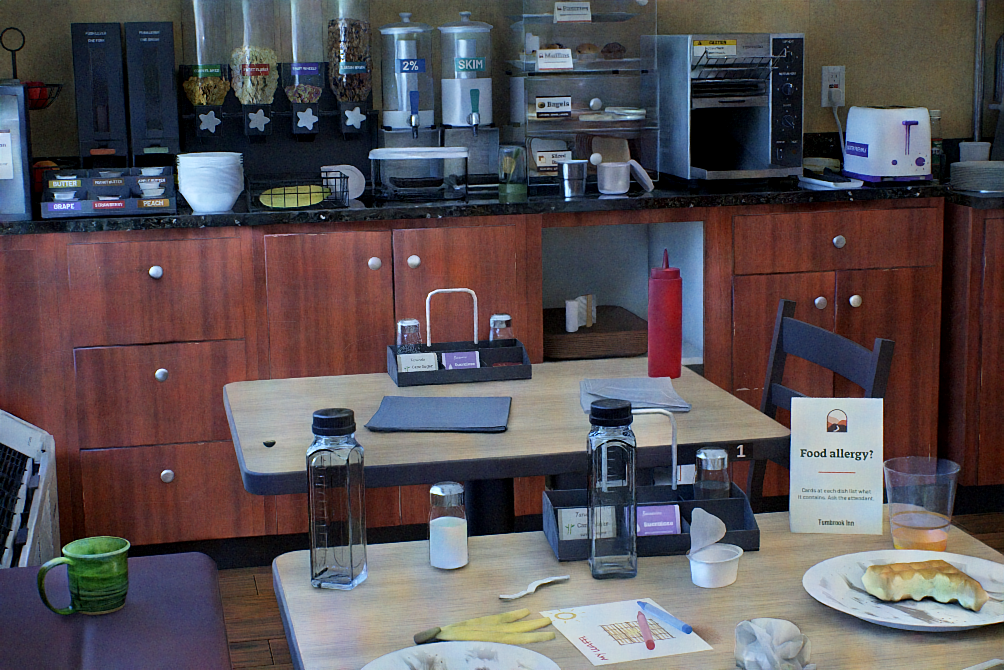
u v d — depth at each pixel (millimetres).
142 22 4222
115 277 3916
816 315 4302
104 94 4391
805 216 4250
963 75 4941
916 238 4323
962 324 4396
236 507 4069
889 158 4295
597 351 4276
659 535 1814
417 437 2368
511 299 4125
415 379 2707
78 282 3901
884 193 4253
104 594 2495
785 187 4304
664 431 2378
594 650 1546
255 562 4194
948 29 4907
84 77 4208
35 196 4295
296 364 4040
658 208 4135
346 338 4055
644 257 4822
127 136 4471
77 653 2354
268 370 4048
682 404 2498
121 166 4320
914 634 1575
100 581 2489
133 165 4276
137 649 2352
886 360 2460
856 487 1888
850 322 4325
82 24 4185
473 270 4093
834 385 4346
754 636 1488
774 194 4192
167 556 2770
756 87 4308
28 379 3935
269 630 3748
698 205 4155
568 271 4781
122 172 4017
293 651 1584
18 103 3804
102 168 4422
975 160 4732
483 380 2732
